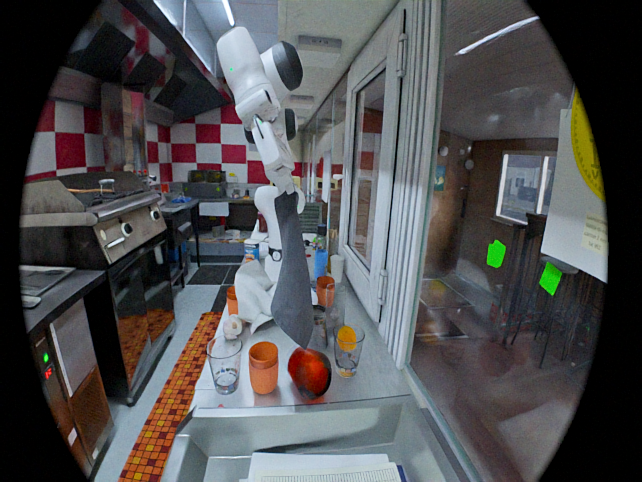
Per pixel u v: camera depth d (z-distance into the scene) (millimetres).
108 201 1456
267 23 2217
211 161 4047
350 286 1287
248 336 880
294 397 656
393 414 558
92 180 1862
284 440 536
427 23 585
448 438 525
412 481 486
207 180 3971
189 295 2916
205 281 3268
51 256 1211
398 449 557
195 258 3839
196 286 3135
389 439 575
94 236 1227
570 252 275
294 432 534
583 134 245
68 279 1125
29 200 1134
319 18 886
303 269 582
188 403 1586
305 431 537
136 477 1115
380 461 523
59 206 1175
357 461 523
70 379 968
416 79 650
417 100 655
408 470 506
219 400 630
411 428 516
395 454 553
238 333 873
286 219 602
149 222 1795
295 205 579
